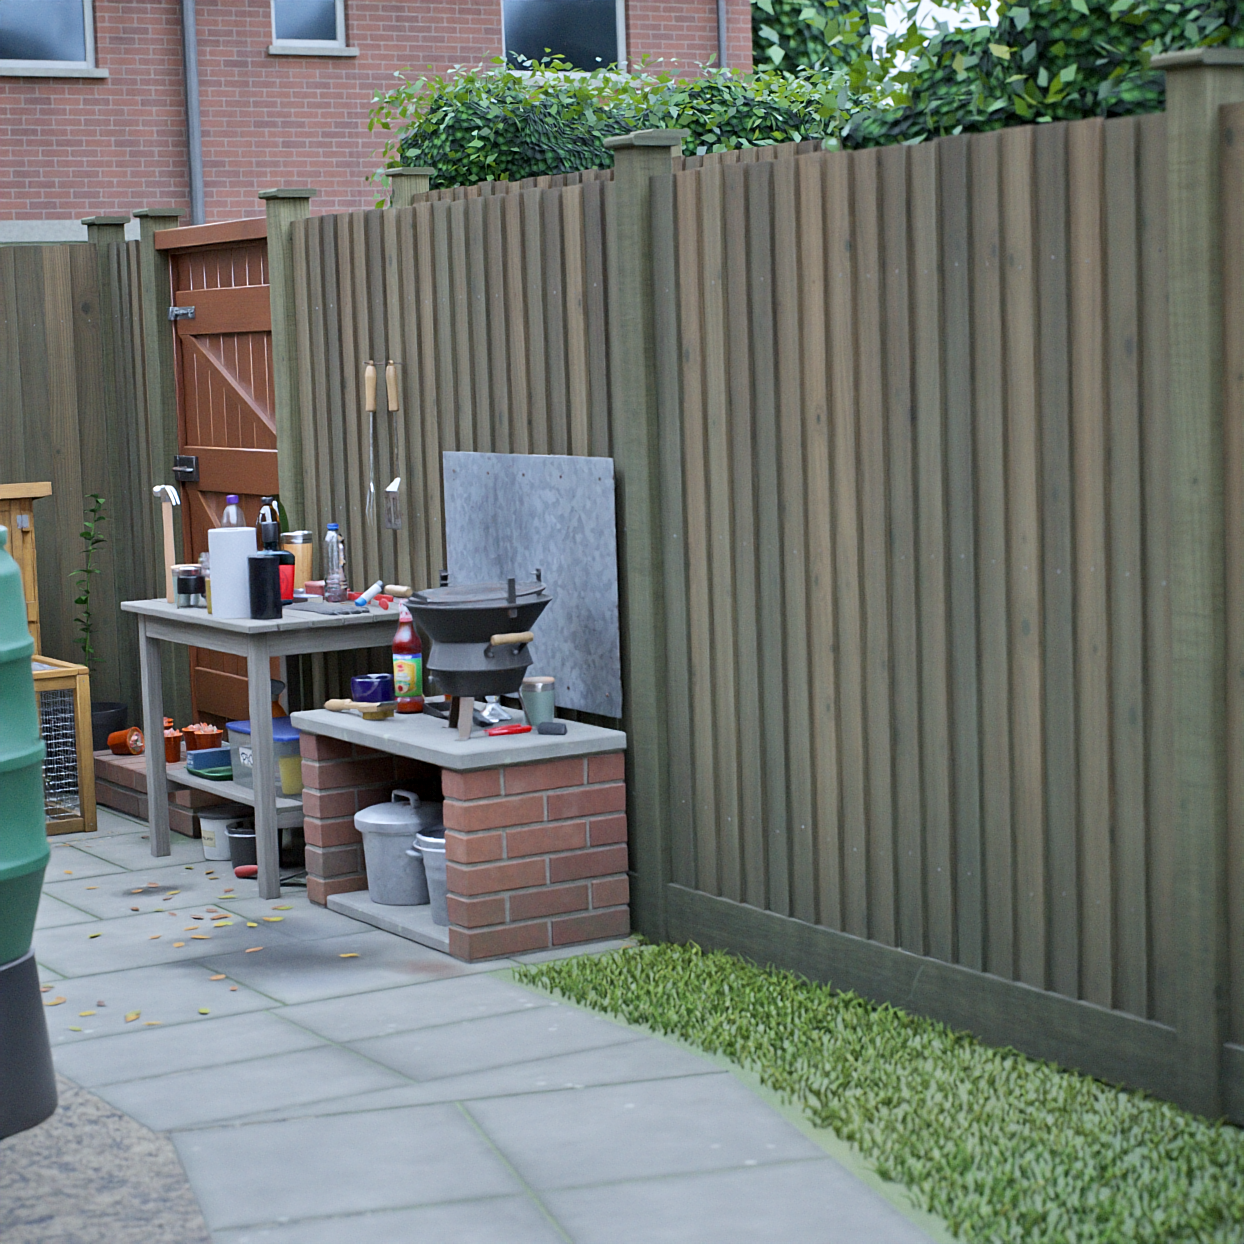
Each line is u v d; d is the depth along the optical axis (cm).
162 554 891.8
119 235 922.0
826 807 585.1
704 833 627.9
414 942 657.4
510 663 644.2
